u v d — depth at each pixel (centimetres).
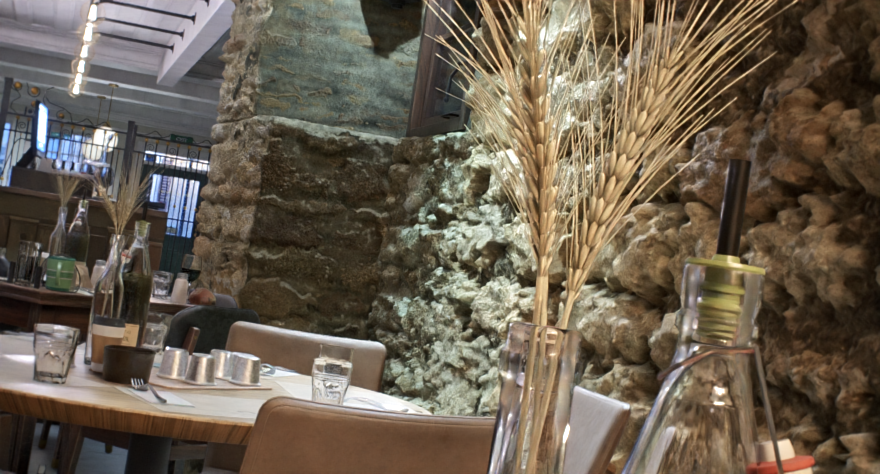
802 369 253.6
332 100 555.9
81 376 253.2
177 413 221.0
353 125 558.5
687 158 311.6
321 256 536.3
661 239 313.6
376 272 541.0
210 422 221.7
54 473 545.9
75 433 426.9
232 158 553.6
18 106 1884.7
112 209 279.3
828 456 241.2
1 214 666.0
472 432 198.1
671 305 310.6
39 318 423.9
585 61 381.9
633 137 49.0
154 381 260.1
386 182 544.0
